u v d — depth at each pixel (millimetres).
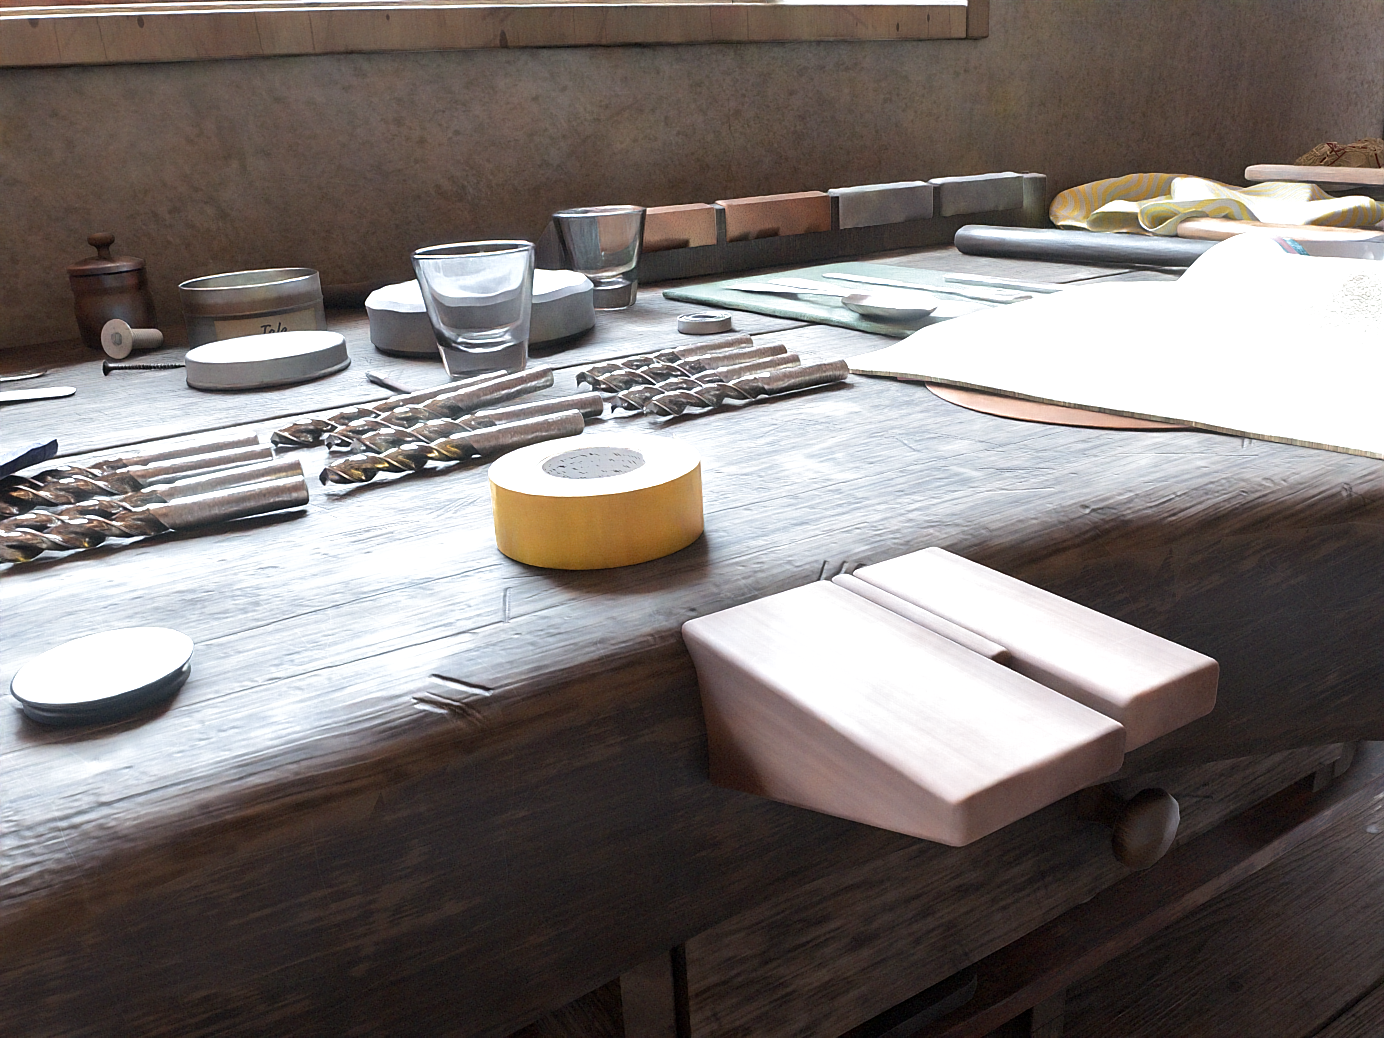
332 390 555
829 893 390
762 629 281
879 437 425
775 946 383
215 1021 222
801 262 907
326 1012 239
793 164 1022
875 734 232
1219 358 483
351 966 241
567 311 631
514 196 896
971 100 1108
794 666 262
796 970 392
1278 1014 1183
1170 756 370
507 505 322
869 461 399
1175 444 398
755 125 991
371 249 849
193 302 650
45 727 248
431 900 251
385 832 242
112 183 749
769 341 610
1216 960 1265
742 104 979
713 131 971
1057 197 1086
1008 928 451
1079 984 1245
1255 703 366
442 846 249
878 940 410
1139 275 759
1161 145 1266
